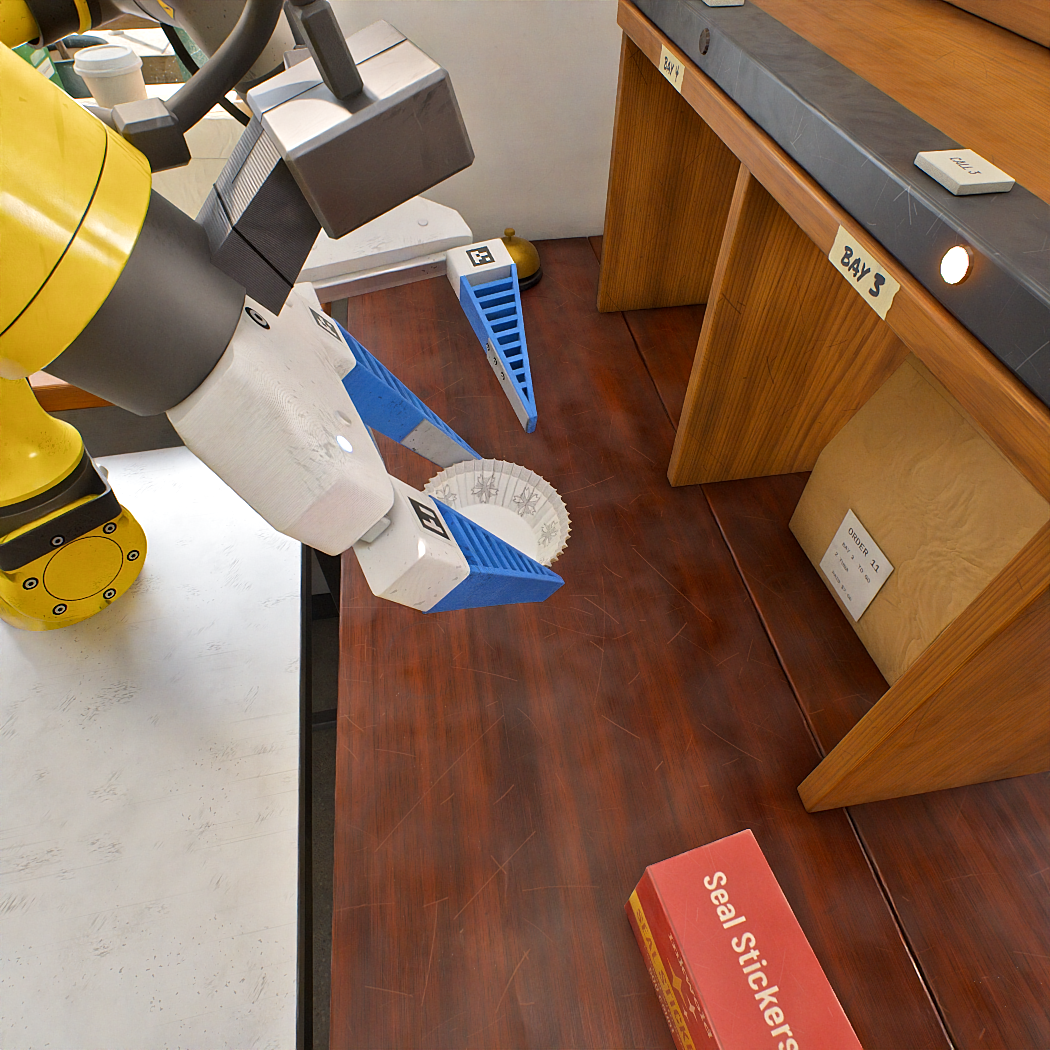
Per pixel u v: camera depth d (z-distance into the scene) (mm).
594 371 776
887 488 488
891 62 497
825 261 486
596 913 418
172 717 533
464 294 381
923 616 462
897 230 302
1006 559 412
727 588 578
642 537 615
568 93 843
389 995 390
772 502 643
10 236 126
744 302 502
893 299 304
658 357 794
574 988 393
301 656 570
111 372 157
